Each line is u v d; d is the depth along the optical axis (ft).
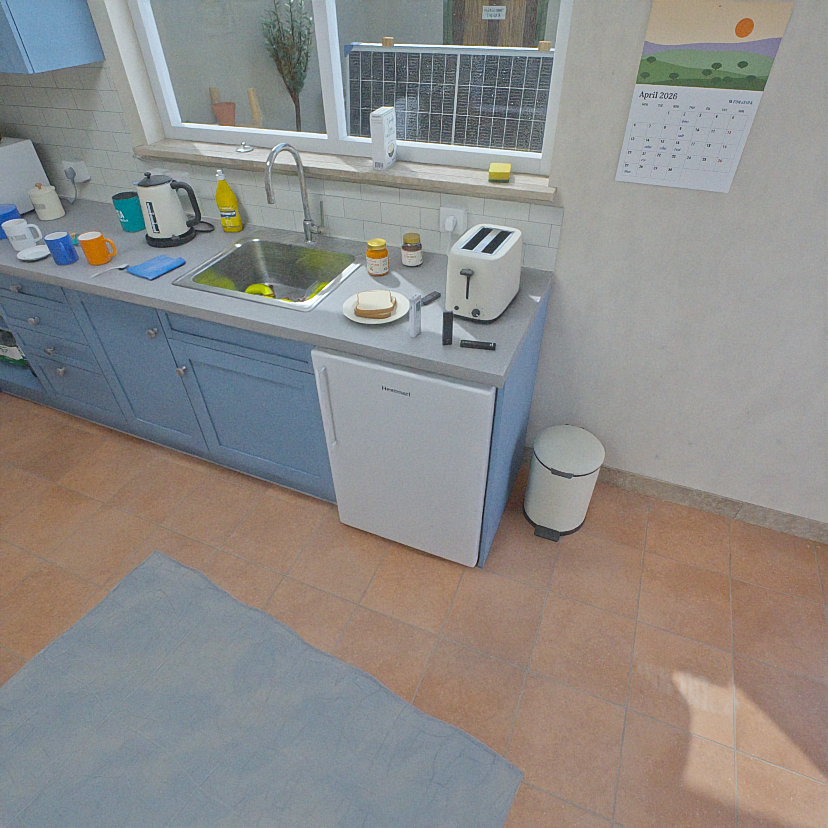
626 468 7.050
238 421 6.505
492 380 4.371
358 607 5.993
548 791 4.615
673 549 6.489
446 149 5.745
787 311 5.085
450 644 5.647
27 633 5.810
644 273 5.404
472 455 5.014
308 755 4.865
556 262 5.700
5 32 5.378
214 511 7.086
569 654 5.537
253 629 5.808
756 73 4.095
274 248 6.508
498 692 5.263
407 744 4.920
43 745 4.950
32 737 5.003
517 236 4.894
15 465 7.811
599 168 4.973
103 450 8.022
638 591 6.070
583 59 4.499
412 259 5.766
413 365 4.611
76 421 8.551
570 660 5.489
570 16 4.608
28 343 7.400
